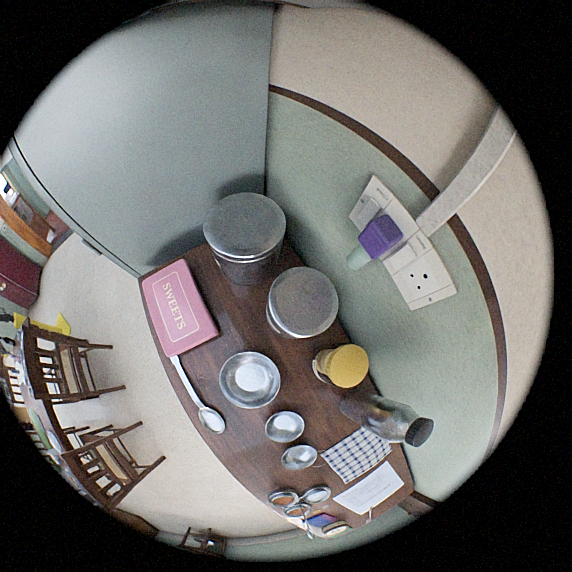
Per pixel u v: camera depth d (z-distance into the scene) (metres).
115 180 0.228
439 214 0.115
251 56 0.138
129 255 0.413
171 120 0.200
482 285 0.087
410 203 0.152
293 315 0.296
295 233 0.473
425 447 0.163
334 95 0.146
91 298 1.195
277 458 0.276
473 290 0.101
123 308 1.198
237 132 0.288
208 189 0.390
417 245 0.160
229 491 0.642
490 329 0.076
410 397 0.238
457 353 0.128
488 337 0.078
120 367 1.007
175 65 0.107
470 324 0.108
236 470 0.254
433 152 0.092
